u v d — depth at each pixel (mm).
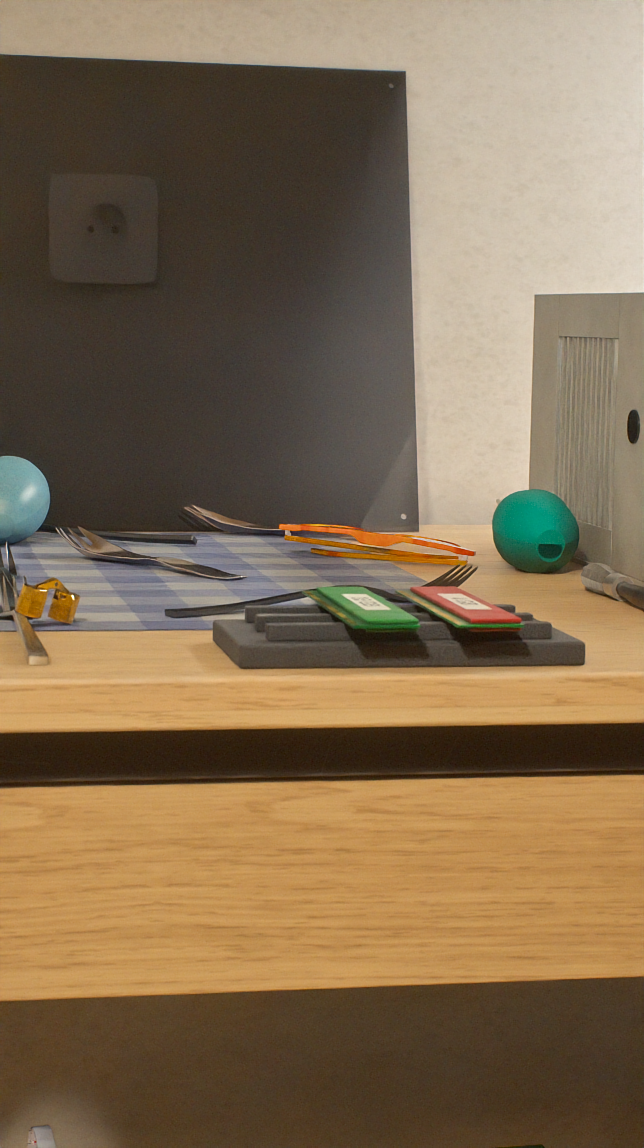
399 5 1783
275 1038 1863
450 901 1106
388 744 1086
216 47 1759
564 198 1827
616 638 1183
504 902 1112
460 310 1821
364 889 1097
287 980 1095
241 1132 1867
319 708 1042
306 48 1773
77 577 1401
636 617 1269
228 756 1071
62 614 1180
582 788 1113
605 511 1488
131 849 1073
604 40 1818
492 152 1811
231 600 1303
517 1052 1906
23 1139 1832
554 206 1826
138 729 1028
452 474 1836
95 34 1740
